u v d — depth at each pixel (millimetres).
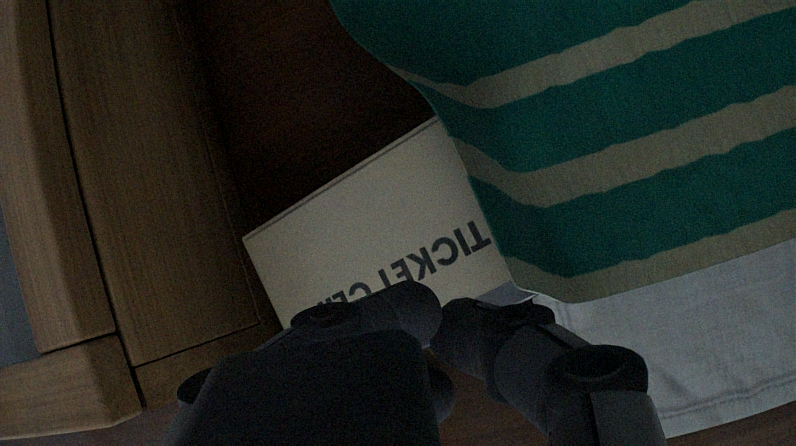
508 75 221
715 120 194
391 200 204
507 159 218
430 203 199
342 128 250
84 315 183
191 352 219
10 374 198
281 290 225
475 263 195
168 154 238
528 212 211
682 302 205
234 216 263
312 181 257
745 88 189
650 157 204
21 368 194
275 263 225
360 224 210
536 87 217
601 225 212
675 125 200
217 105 273
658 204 204
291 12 255
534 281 182
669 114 200
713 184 196
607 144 209
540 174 219
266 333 259
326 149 254
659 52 199
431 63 227
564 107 214
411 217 202
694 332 204
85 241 191
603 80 208
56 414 189
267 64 261
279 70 259
